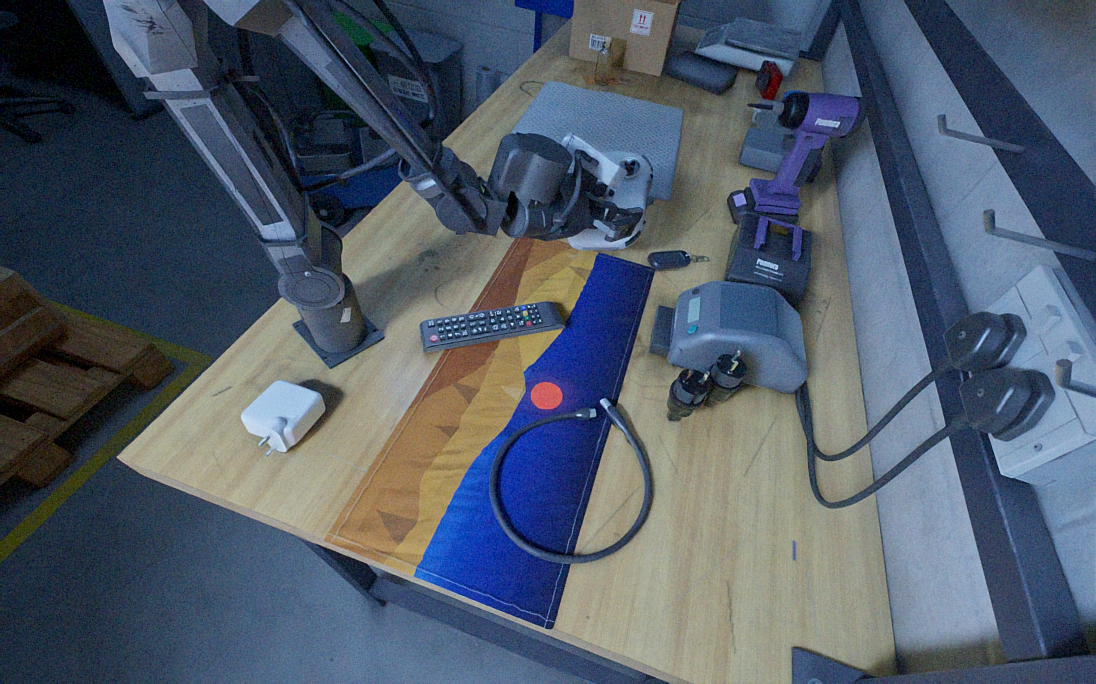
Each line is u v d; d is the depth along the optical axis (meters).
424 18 2.290
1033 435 0.323
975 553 0.393
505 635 1.024
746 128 1.114
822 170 1.021
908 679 0.362
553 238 0.571
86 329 1.462
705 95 1.212
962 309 0.472
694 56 1.269
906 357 0.570
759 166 0.991
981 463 0.364
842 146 1.032
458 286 0.686
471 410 0.557
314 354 0.586
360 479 0.493
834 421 0.601
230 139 0.373
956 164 0.592
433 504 0.483
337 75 0.364
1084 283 0.320
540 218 0.530
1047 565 0.312
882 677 0.389
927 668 0.404
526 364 0.606
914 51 0.818
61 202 2.023
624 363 0.625
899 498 0.505
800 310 0.728
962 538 0.410
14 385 1.321
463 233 0.508
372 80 0.379
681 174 0.951
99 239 1.908
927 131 0.688
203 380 0.547
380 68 2.209
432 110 0.423
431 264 0.710
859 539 0.506
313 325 0.546
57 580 1.162
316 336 0.564
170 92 0.337
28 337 1.317
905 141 0.710
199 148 0.372
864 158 0.889
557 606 0.435
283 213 0.432
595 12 1.191
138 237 1.937
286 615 1.164
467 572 0.446
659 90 1.203
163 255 1.888
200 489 0.470
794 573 0.477
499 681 1.123
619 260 0.757
